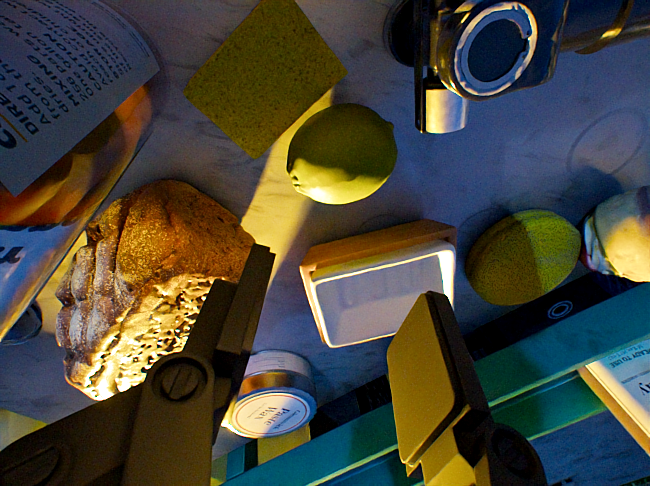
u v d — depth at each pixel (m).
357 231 0.310
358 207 0.296
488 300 0.352
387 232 0.297
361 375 0.433
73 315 0.223
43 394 0.365
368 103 0.248
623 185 0.326
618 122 0.288
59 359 0.341
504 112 0.268
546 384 0.441
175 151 0.247
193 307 0.233
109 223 0.210
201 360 0.069
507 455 0.074
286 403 0.361
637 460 3.444
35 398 0.366
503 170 0.297
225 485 0.463
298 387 0.355
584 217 0.341
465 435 0.080
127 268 0.200
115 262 0.211
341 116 0.210
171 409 0.060
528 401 0.448
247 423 0.371
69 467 0.055
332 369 0.417
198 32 0.209
